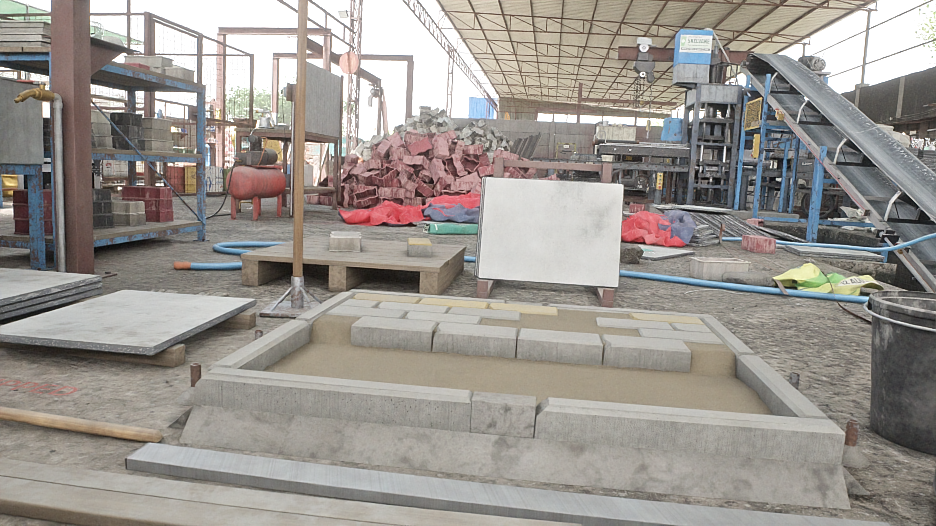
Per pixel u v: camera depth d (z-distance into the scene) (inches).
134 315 69.35
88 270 102.85
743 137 379.19
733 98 385.17
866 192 247.30
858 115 282.71
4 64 117.46
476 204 251.28
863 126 273.17
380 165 316.62
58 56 96.27
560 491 40.67
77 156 98.56
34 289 72.15
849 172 264.75
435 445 43.76
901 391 49.38
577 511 36.79
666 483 41.29
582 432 43.25
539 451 43.12
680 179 425.38
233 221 212.01
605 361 60.55
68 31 95.55
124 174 361.98
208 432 45.12
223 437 44.83
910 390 48.74
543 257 112.06
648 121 431.14
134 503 34.59
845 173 263.80
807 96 307.34
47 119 110.09
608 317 72.96
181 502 35.04
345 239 111.78
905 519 38.45
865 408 58.52
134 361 61.50
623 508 37.34
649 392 53.01
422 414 44.49
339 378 51.58
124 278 103.99
